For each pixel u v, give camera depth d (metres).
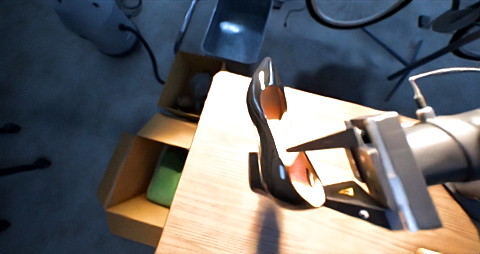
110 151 1.174
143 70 1.308
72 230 1.067
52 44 1.349
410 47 1.375
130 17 1.410
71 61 1.318
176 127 0.947
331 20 1.212
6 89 1.264
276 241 0.414
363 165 0.167
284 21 1.417
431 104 1.272
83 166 1.151
